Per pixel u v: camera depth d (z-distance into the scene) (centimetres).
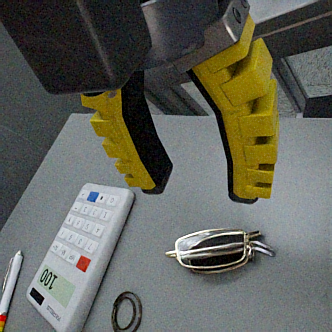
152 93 44.5
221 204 22.1
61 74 6.1
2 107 204.6
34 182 50.9
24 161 66.8
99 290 26.4
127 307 23.2
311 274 15.8
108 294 25.4
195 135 28.1
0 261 44.1
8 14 5.4
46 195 44.7
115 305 23.8
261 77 8.4
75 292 25.7
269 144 10.0
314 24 24.2
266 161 10.5
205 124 27.9
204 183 24.2
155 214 26.4
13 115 210.0
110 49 5.4
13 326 32.9
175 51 7.6
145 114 13.0
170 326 19.9
